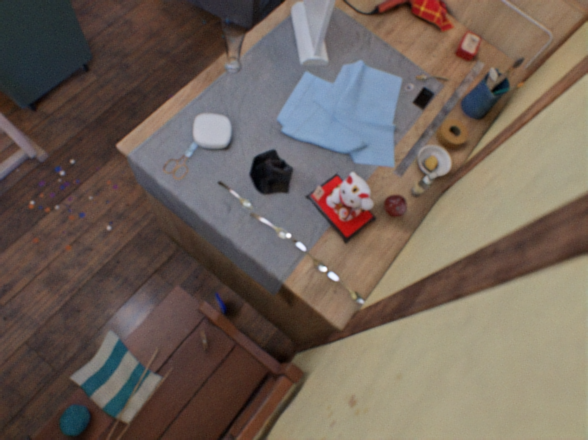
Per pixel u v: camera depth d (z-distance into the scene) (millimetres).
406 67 1499
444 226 980
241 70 1389
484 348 412
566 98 820
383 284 1146
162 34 2427
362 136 1373
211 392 1462
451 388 413
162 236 2041
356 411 611
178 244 2009
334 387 823
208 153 1272
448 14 1657
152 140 1258
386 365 638
